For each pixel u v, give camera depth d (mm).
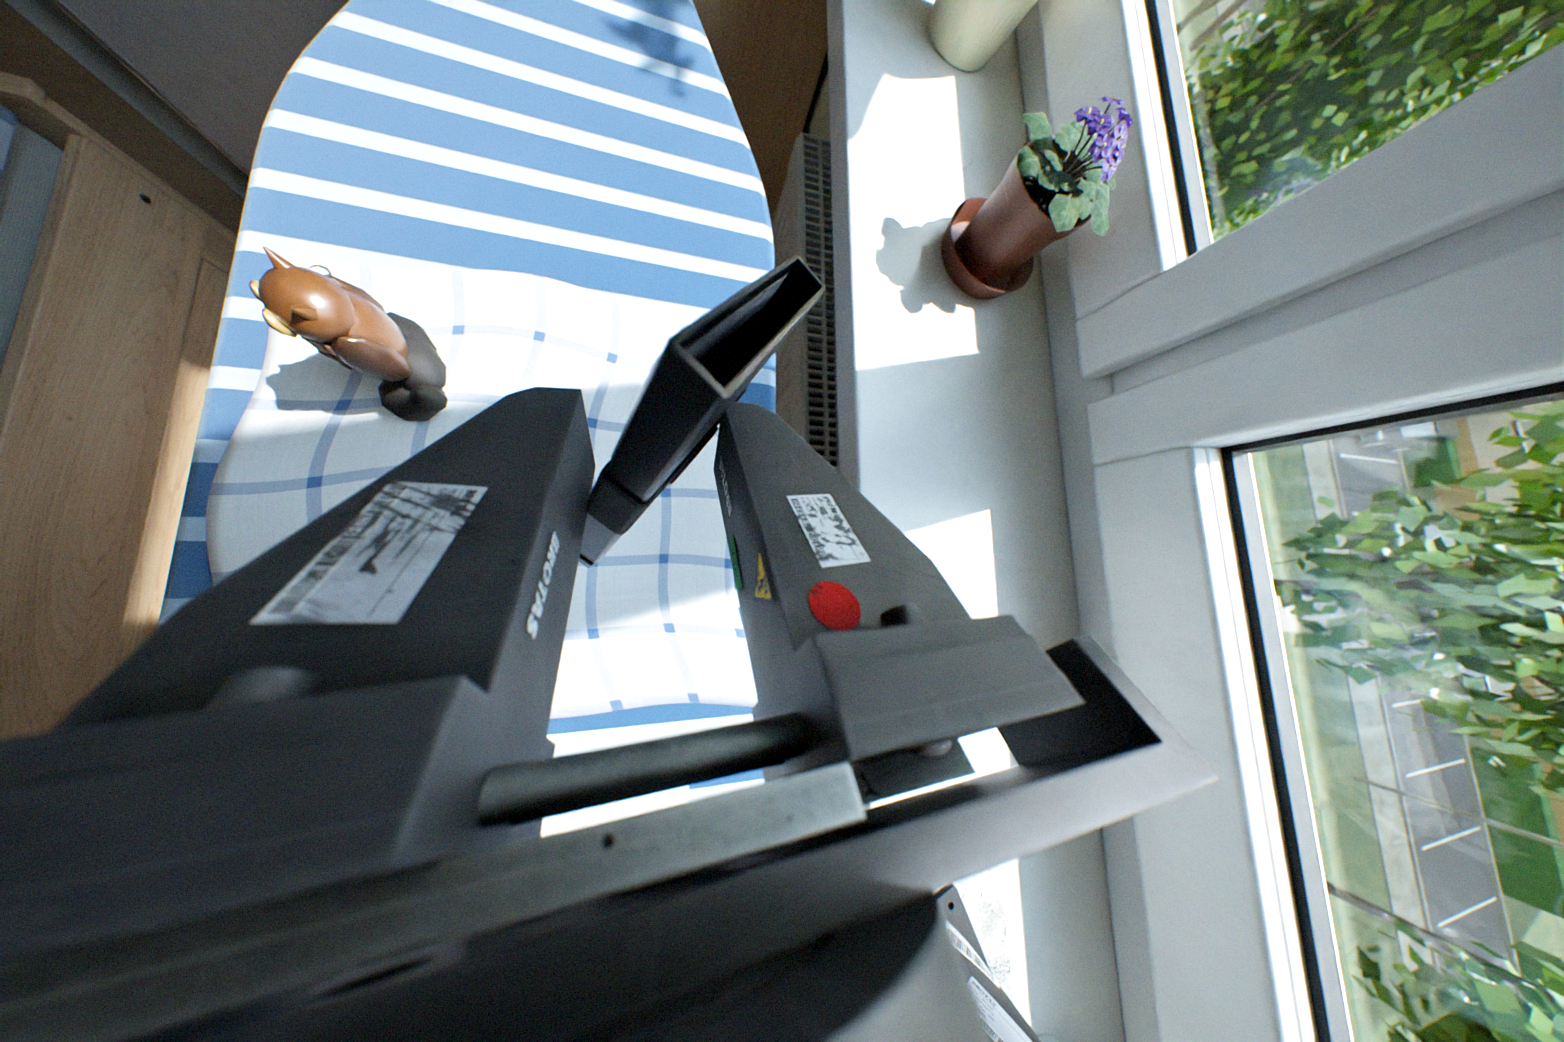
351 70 224
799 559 57
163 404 655
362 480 199
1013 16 359
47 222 538
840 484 75
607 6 273
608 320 243
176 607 175
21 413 514
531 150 245
